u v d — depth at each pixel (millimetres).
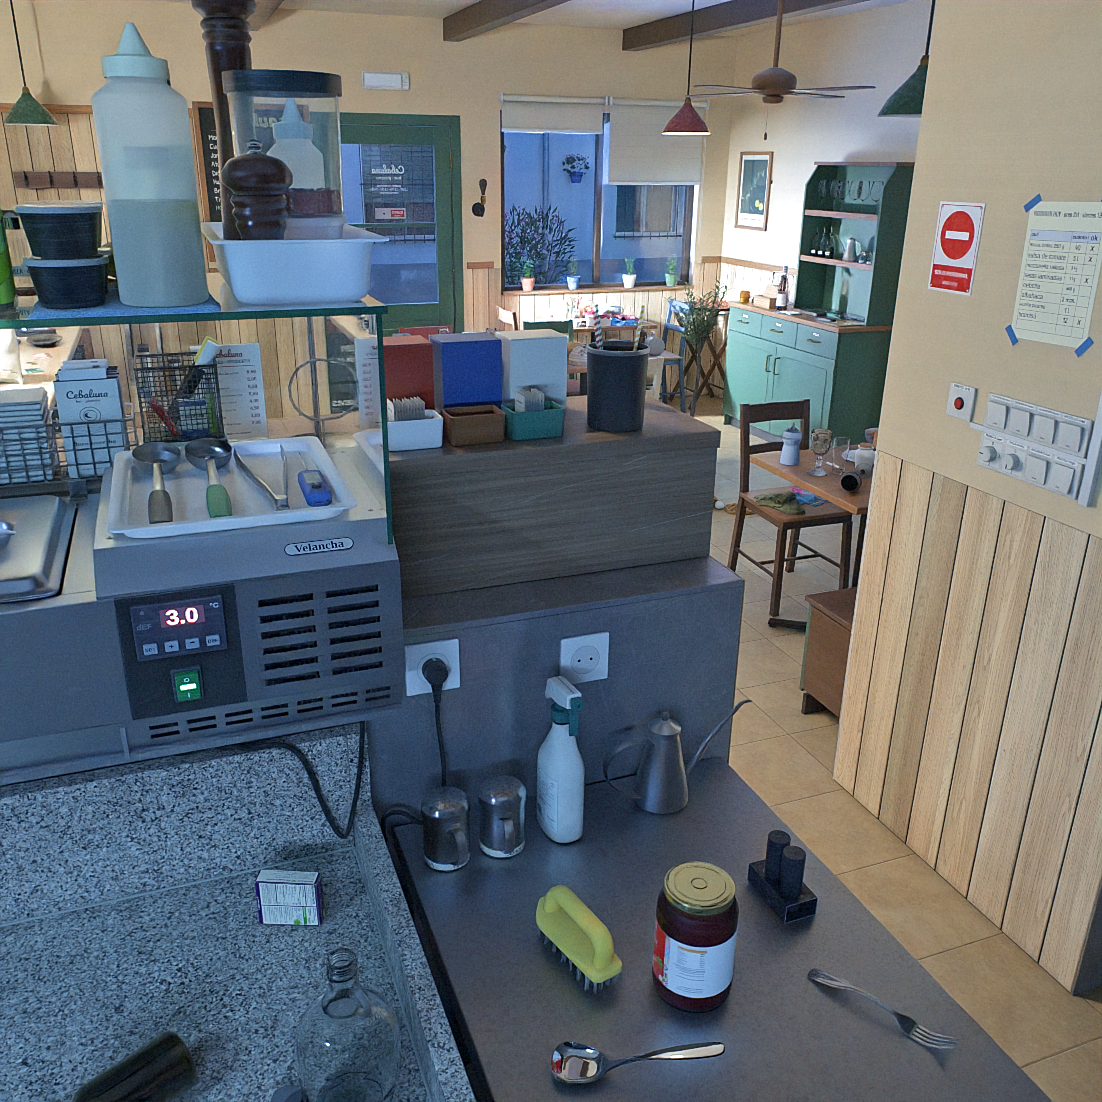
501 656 1539
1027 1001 2344
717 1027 1208
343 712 1183
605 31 7137
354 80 6664
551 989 1260
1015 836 2471
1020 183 2220
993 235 2309
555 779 1489
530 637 1546
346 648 1131
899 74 5953
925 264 2525
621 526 1666
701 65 7474
